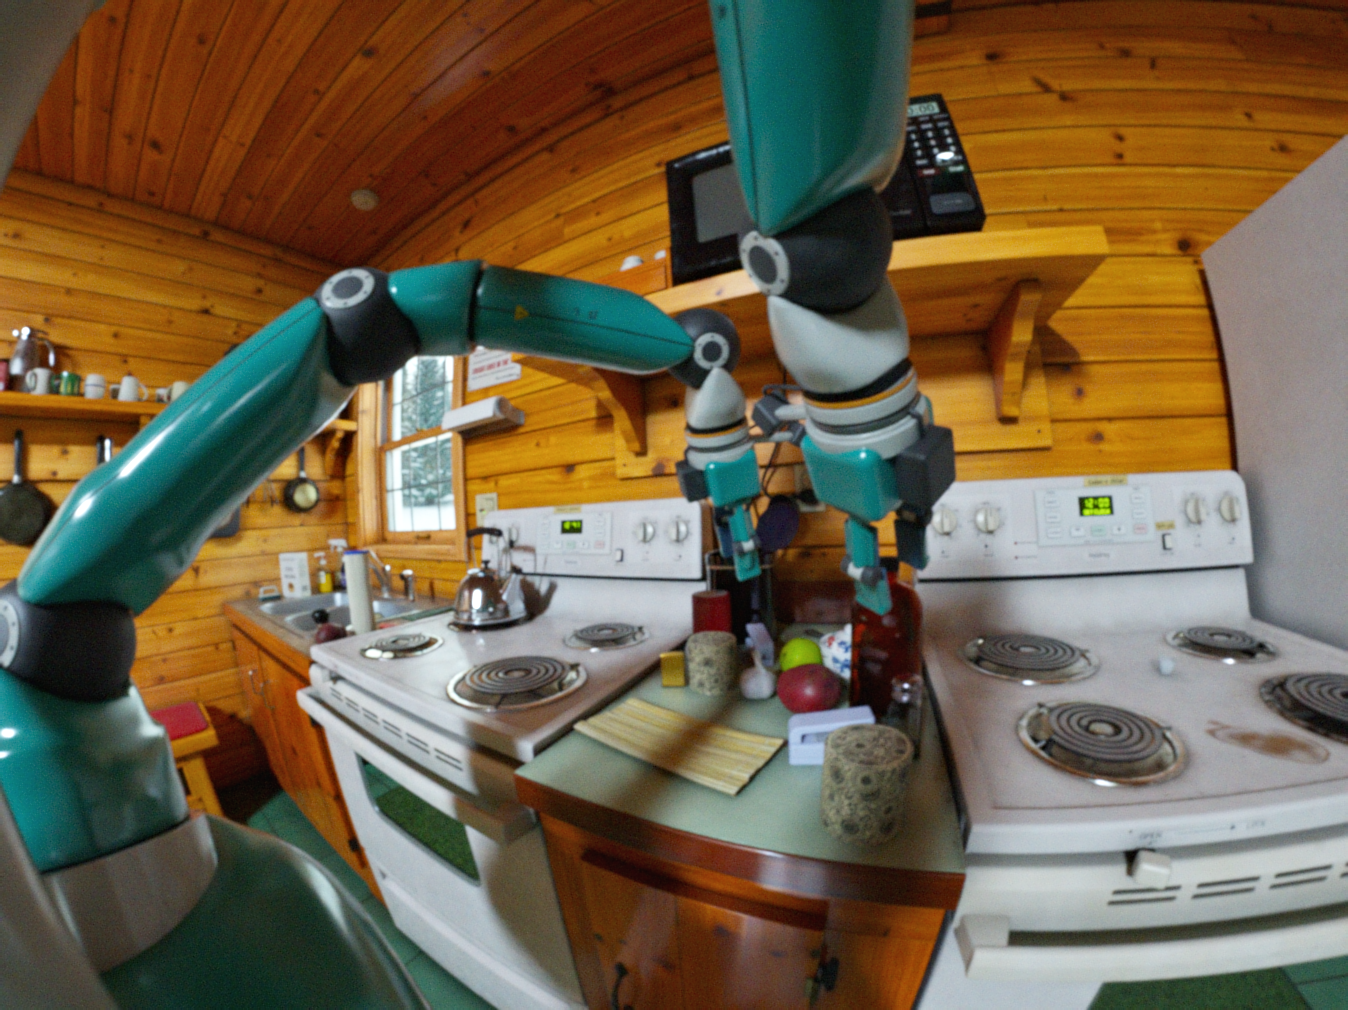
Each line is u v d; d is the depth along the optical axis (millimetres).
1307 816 111
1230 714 254
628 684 663
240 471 211
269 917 139
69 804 90
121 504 150
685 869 359
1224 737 229
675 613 1005
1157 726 292
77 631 131
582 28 851
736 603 843
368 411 1913
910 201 514
